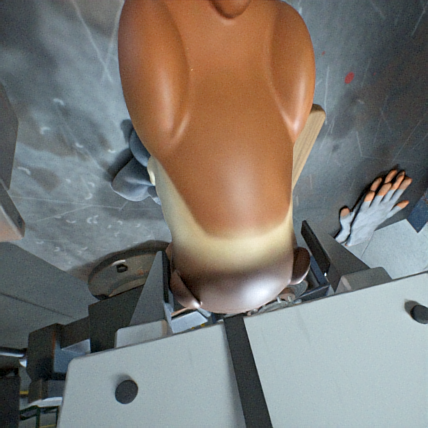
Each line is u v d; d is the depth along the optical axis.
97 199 0.346
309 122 0.298
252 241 0.122
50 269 1.812
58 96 0.239
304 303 0.090
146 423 0.071
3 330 2.260
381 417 0.068
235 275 0.123
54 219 0.350
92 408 0.074
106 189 0.338
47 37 0.207
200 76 0.108
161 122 0.103
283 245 0.131
